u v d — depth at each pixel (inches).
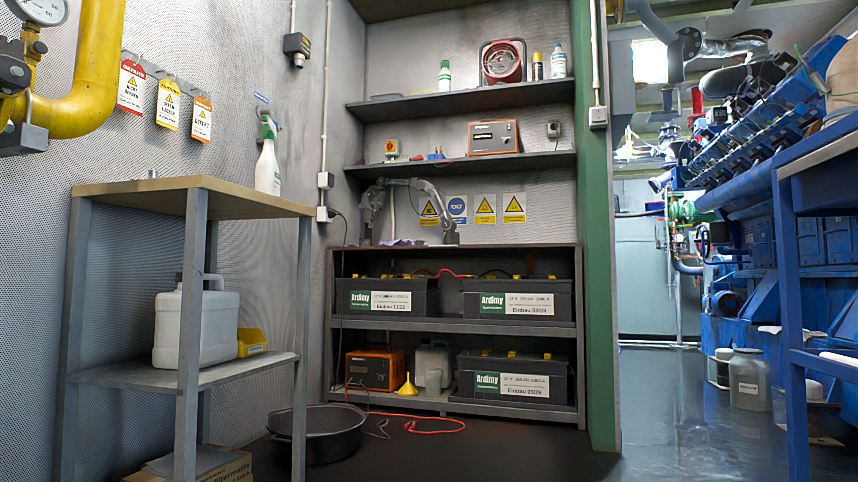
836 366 25.07
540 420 74.72
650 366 120.94
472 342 93.37
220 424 57.87
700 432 68.29
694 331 162.25
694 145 108.98
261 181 49.01
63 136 30.56
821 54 61.72
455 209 97.19
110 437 43.02
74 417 38.53
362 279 84.73
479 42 99.21
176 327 41.05
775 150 75.19
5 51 23.22
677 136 162.54
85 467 40.48
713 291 113.01
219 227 58.62
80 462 40.05
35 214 36.99
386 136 103.87
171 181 36.34
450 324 77.85
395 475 53.47
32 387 36.40
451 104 94.09
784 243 30.95
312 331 81.23
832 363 25.44
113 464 43.21
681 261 158.95
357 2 99.51
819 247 76.39
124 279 45.05
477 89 87.23
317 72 84.74
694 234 150.40
